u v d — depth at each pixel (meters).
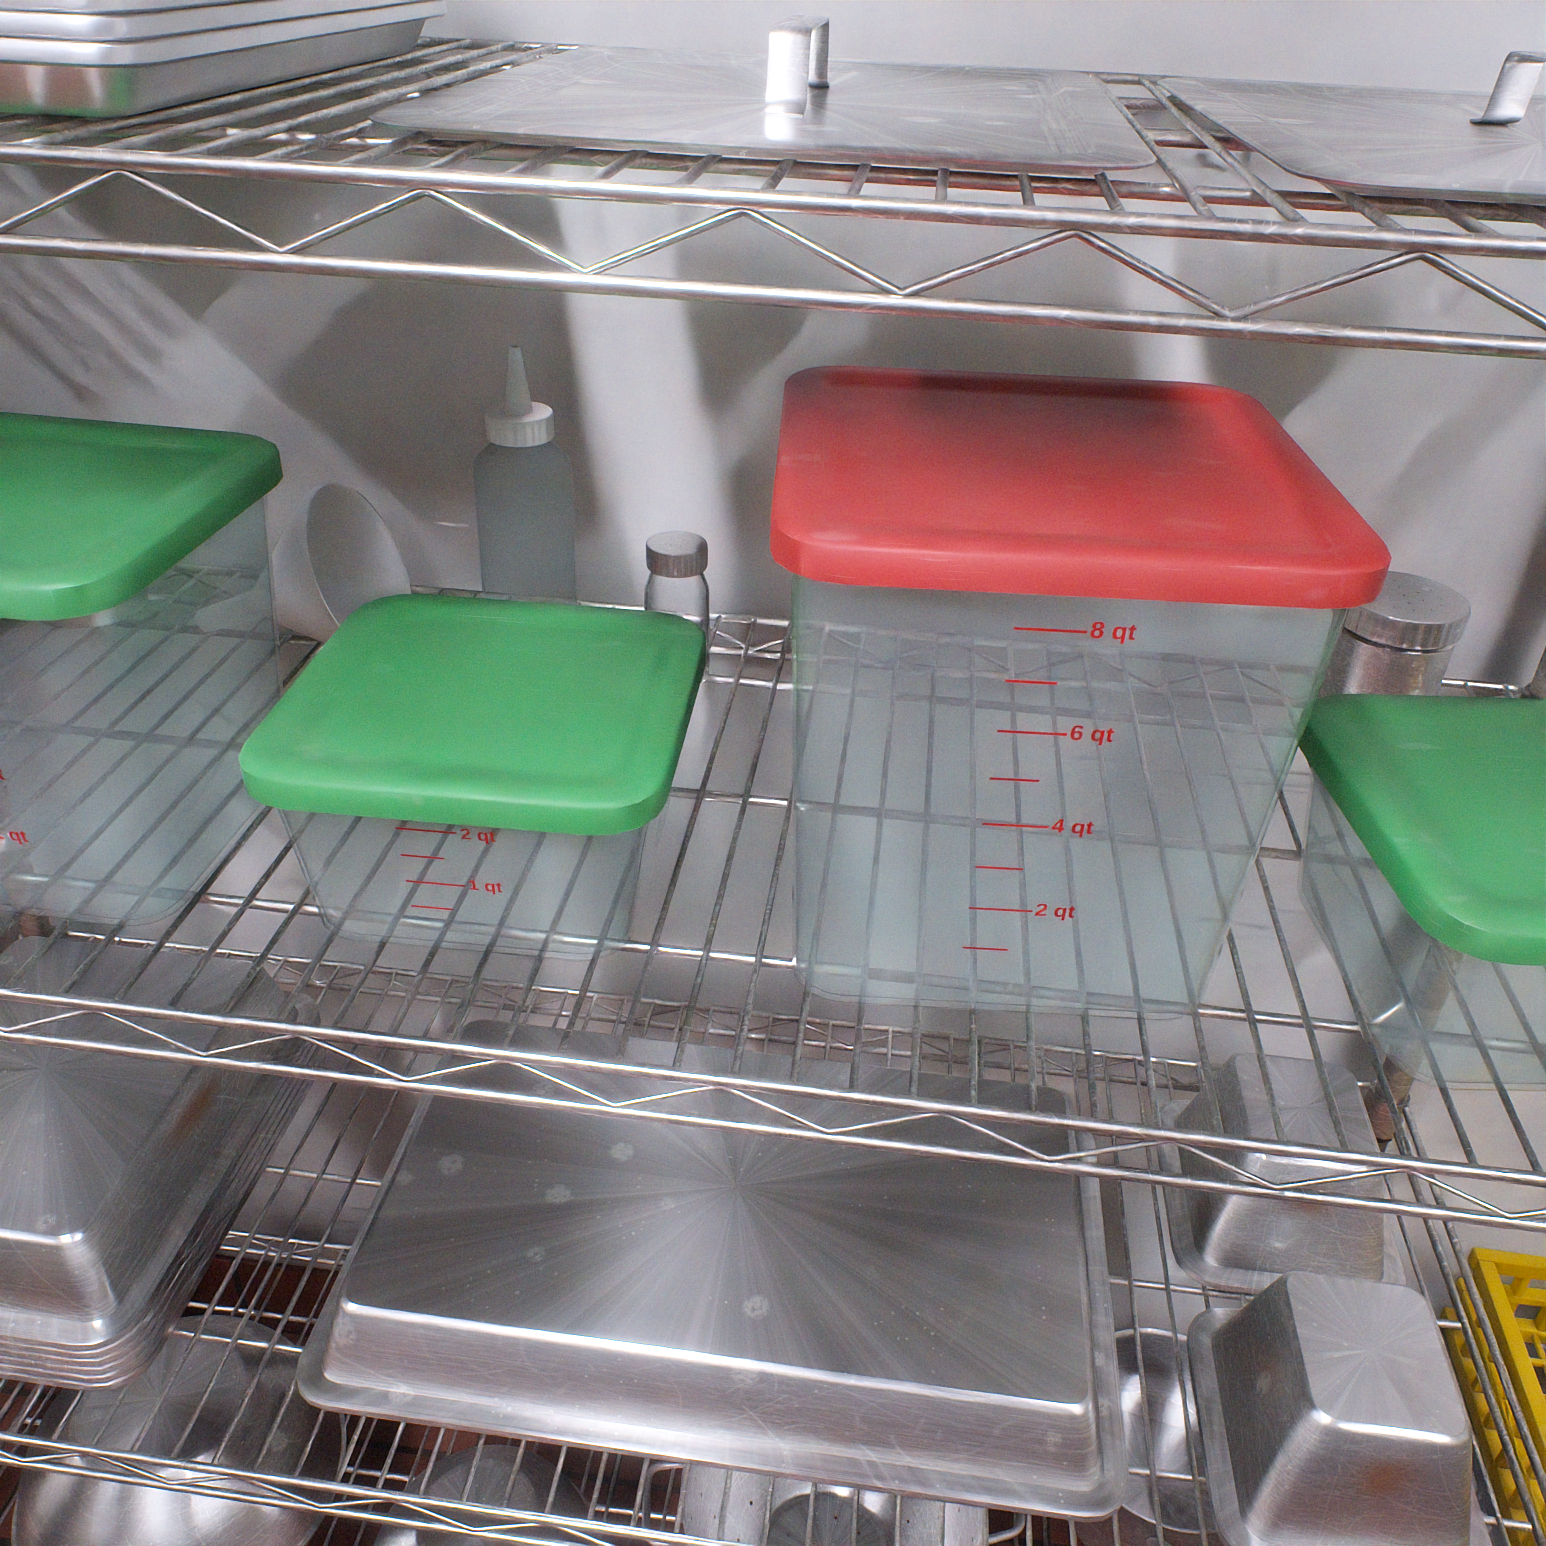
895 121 0.516
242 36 0.502
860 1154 0.955
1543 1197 1.202
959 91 0.618
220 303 0.924
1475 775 0.622
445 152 0.477
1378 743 0.644
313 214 0.884
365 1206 1.424
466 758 0.603
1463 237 0.373
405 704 0.642
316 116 0.496
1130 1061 1.144
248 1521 1.116
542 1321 0.833
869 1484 0.812
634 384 0.917
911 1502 1.171
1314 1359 0.791
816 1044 1.179
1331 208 0.451
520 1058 0.591
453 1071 0.603
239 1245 1.488
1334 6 0.751
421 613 0.723
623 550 0.983
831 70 0.676
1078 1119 0.570
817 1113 0.986
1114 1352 0.893
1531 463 0.868
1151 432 0.613
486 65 0.672
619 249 0.871
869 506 0.523
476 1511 0.799
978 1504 0.808
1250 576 0.482
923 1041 1.163
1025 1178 0.942
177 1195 0.911
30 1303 0.837
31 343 0.957
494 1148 0.947
